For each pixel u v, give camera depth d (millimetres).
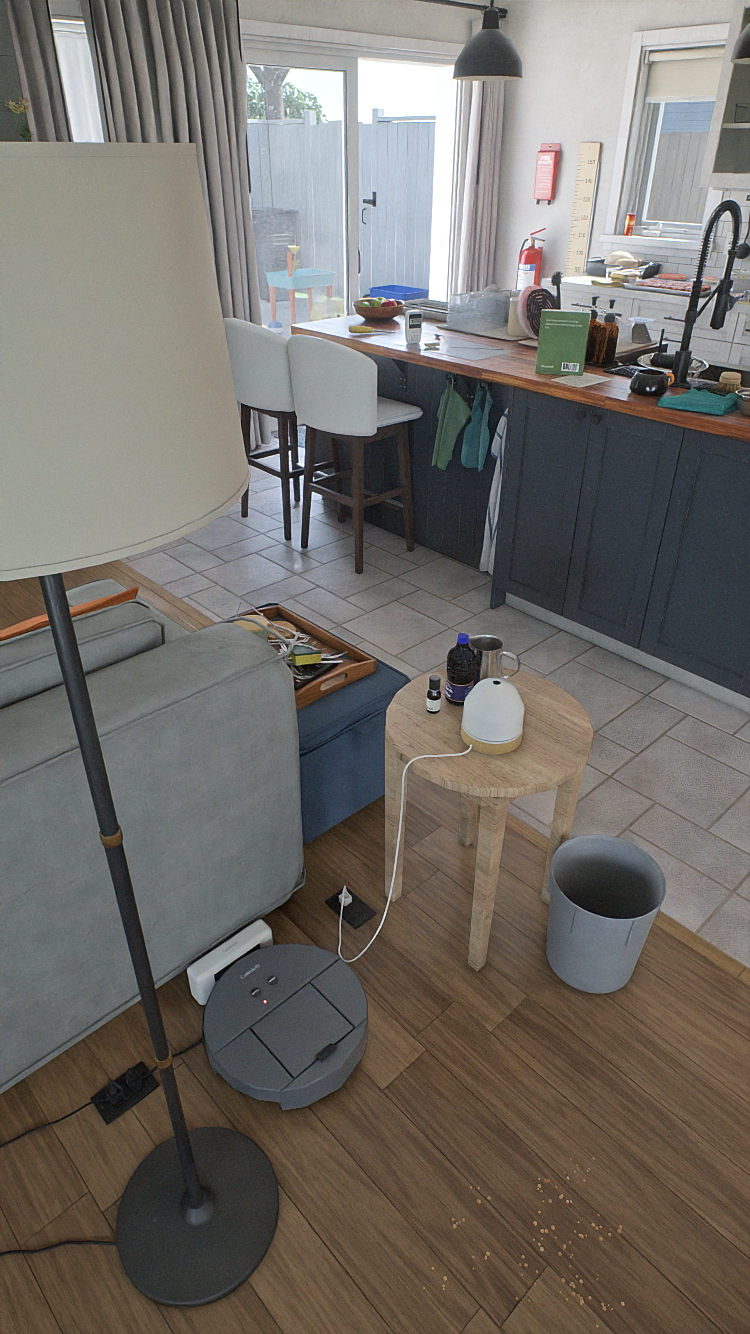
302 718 1970
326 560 3645
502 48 2775
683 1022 1727
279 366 3384
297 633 2152
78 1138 1520
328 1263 1351
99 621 1536
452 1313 1294
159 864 1562
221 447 637
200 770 1537
